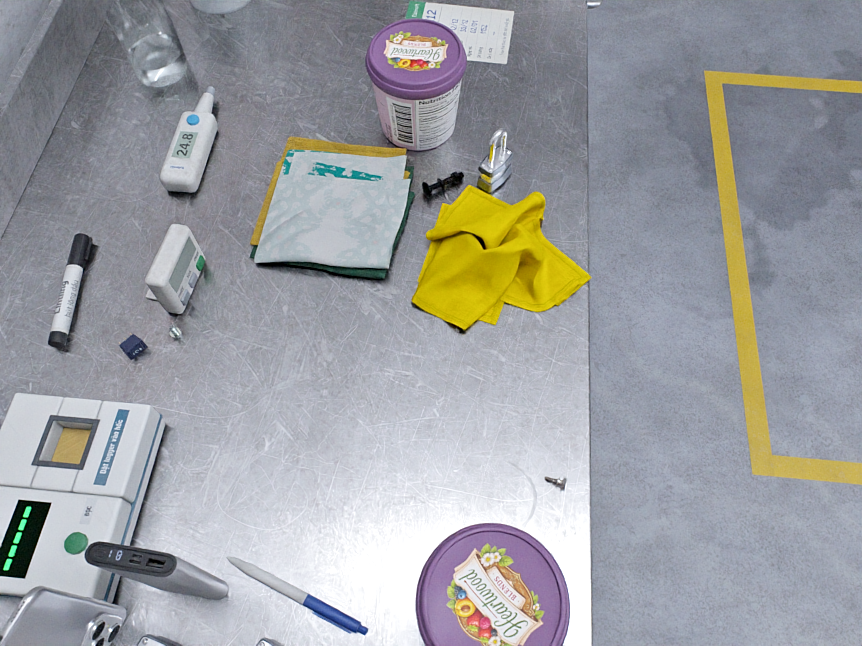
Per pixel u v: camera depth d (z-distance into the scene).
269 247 0.774
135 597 0.613
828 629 1.425
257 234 0.792
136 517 0.635
